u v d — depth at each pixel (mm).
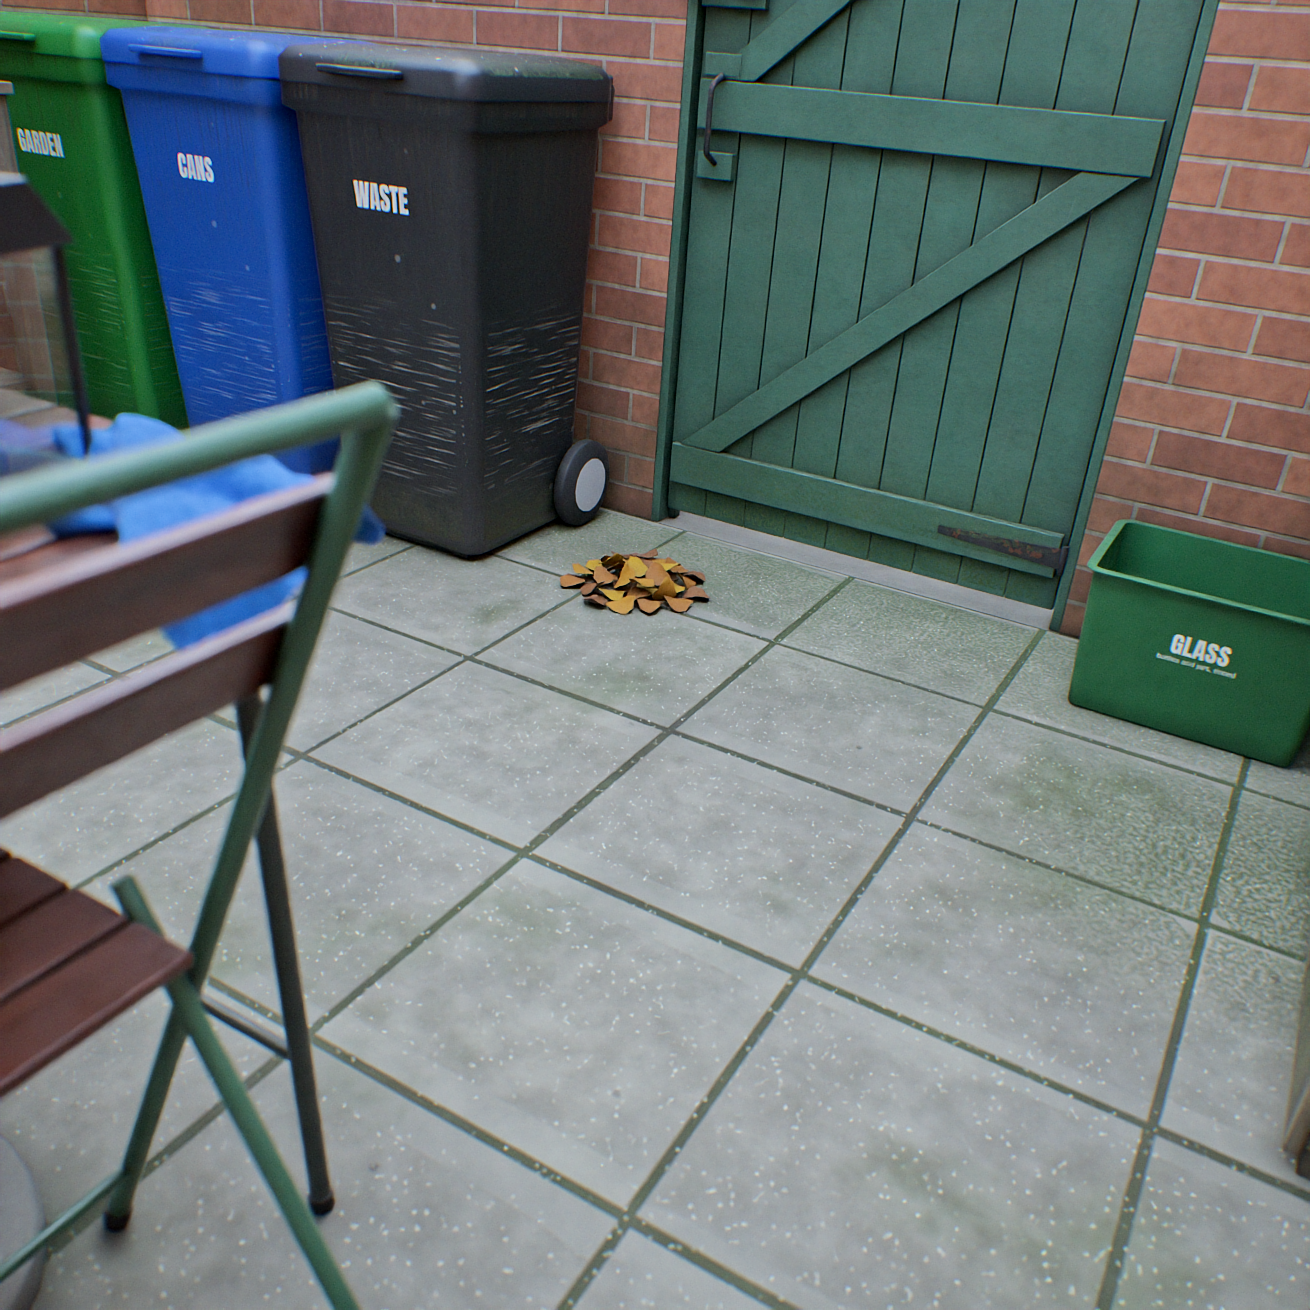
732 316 2533
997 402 2315
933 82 2158
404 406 2391
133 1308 1022
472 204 2113
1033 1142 1250
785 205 2383
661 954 1467
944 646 2306
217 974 1384
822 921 1545
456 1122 1223
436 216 2148
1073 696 2117
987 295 2250
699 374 2624
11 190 660
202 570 541
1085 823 1792
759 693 2083
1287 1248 1157
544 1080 1277
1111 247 2111
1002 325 2256
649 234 2532
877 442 2472
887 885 1623
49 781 552
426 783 1763
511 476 2493
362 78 2076
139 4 2989
